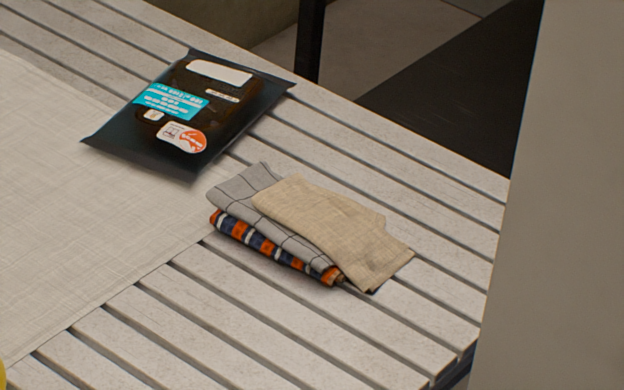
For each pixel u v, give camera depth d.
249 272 1.515
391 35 3.522
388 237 1.540
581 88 0.916
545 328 1.027
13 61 1.793
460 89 2.913
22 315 1.435
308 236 1.494
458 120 2.825
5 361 1.383
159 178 1.621
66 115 1.709
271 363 1.402
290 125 1.724
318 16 2.628
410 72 2.954
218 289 1.484
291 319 1.450
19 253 1.509
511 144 2.770
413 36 3.524
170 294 1.471
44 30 1.859
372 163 1.664
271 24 3.461
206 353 1.406
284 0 3.458
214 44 1.850
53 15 1.890
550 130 0.947
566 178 0.956
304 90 1.776
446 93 2.899
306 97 1.764
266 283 1.505
